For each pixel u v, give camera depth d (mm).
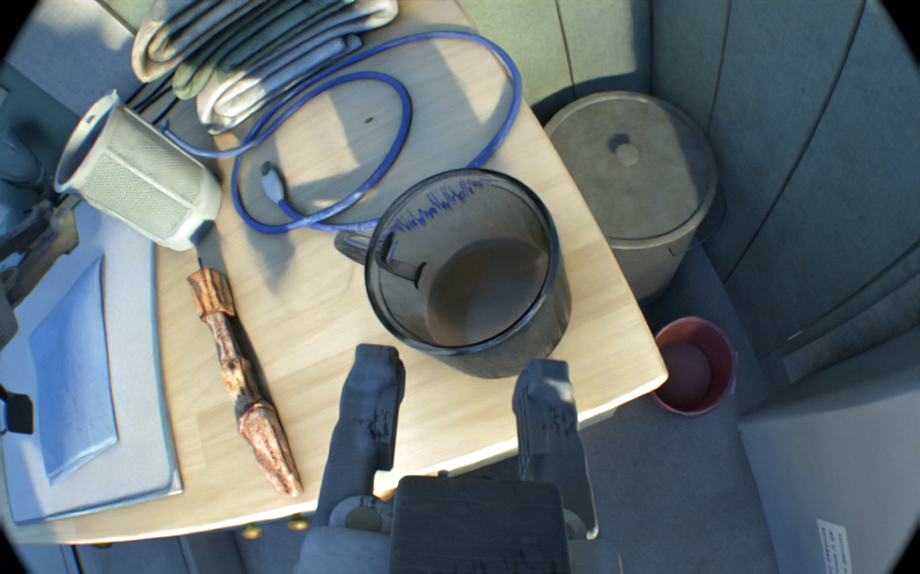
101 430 315
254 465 272
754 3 411
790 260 650
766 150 588
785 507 523
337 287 290
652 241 689
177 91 314
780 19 381
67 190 230
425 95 318
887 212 348
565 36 735
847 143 379
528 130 285
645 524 945
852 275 470
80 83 436
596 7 680
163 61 277
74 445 326
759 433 588
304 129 345
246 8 269
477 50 319
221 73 323
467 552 71
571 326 242
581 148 776
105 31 393
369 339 273
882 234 372
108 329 353
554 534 75
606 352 233
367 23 343
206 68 312
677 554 895
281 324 295
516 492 83
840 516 338
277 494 261
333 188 316
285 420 274
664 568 893
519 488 84
